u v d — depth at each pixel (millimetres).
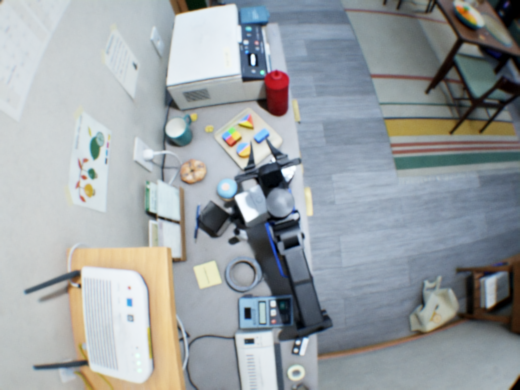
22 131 357
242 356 806
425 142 1774
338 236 1693
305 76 1976
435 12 2090
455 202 1656
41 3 334
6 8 242
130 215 770
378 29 2048
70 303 439
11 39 284
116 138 715
